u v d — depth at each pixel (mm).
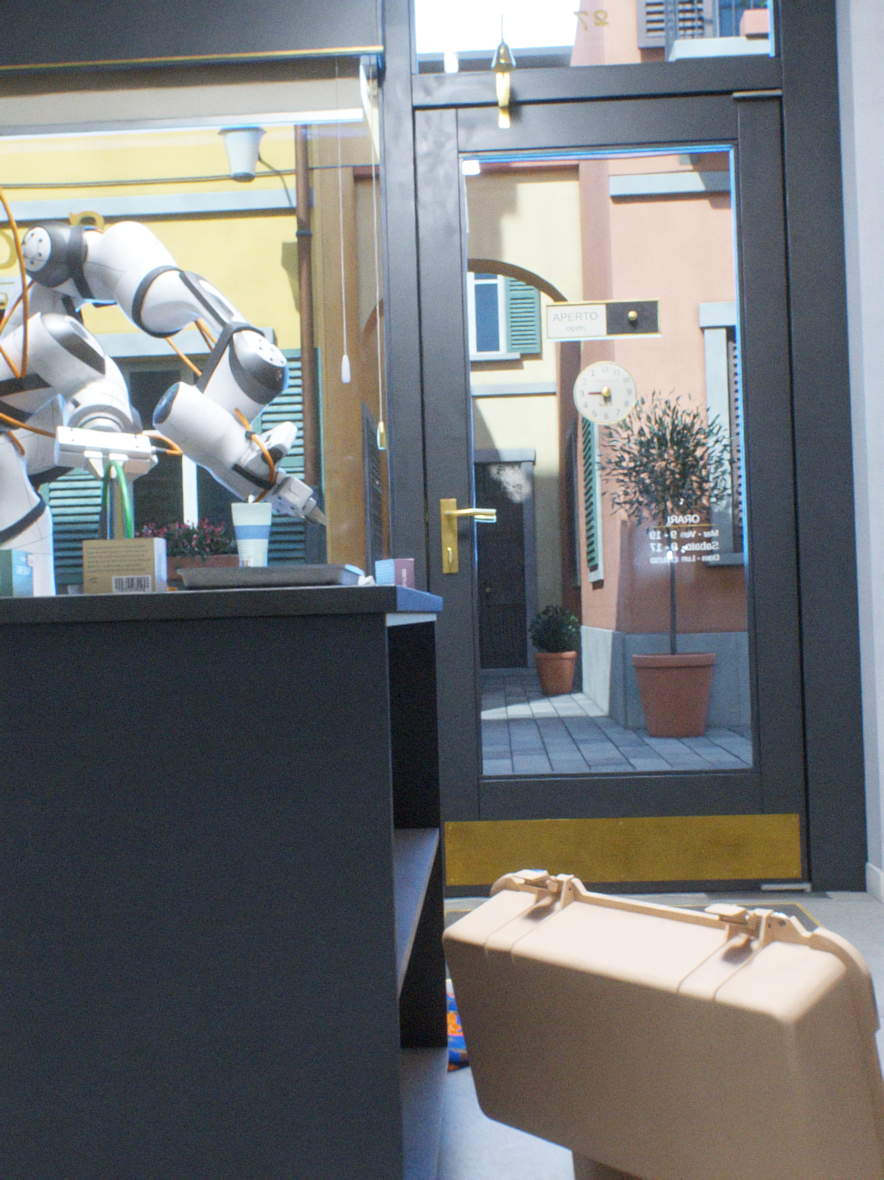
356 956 1062
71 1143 1071
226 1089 1066
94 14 3289
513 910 1485
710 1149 1254
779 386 3307
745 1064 1191
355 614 1067
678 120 3331
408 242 3344
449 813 3329
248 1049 1065
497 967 1420
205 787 1071
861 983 1209
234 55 3267
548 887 1448
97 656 1077
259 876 1067
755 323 3312
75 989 1073
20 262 1537
